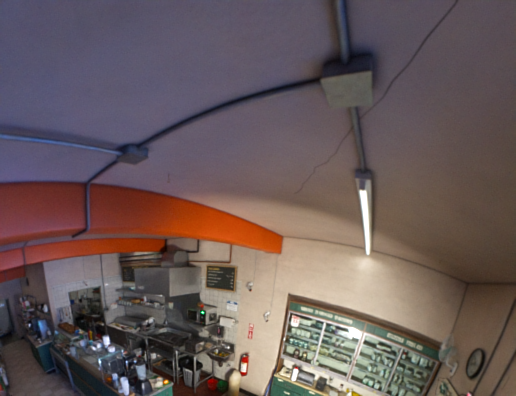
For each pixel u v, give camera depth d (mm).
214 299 4205
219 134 486
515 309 731
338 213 1215
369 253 2244
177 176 904
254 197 1243
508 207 252
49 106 213
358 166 514
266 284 3427
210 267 3894
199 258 3961
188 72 202
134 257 5056
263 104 304
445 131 174
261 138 490
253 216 1851
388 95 162
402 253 1736
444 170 296
